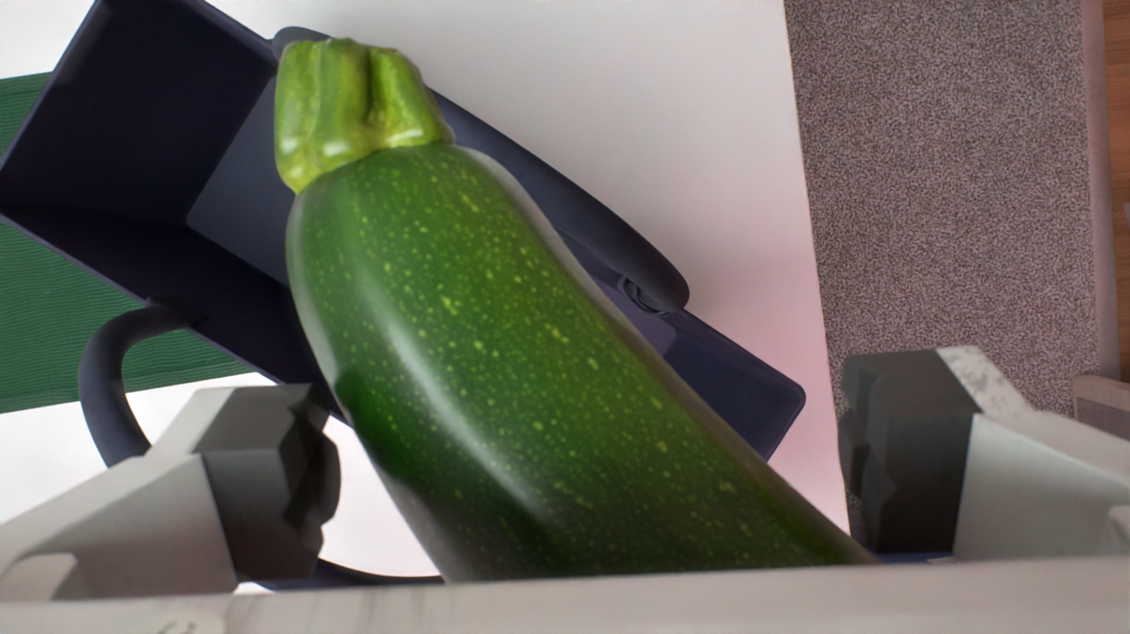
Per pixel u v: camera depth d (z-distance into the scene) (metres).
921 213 1.511
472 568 0.098
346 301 0.101
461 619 0.058
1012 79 1.496
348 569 0.239
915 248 1.517
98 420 0.244
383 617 0.058
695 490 0.094
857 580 0.059
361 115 0.109
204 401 0.105
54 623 0.060
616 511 0.092
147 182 0.499
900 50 1.479
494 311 0.098
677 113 0.591
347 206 0.102
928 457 0.093
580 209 0.227
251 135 0.565
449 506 0.098
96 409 0.248
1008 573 0.059
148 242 0.472
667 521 0.092
